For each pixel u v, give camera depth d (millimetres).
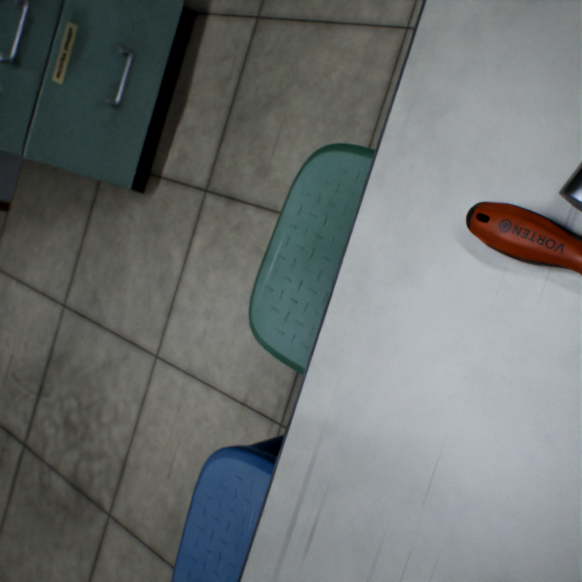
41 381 1962
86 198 1932
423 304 440
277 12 1579
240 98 1619
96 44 1501
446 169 441
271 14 1590
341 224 857
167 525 1604
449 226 435
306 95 1501
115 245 1833
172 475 1613
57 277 1972
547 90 407
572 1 404
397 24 1381
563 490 377
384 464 443
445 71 449
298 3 1544
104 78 1538
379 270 462
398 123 466
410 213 453
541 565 380
